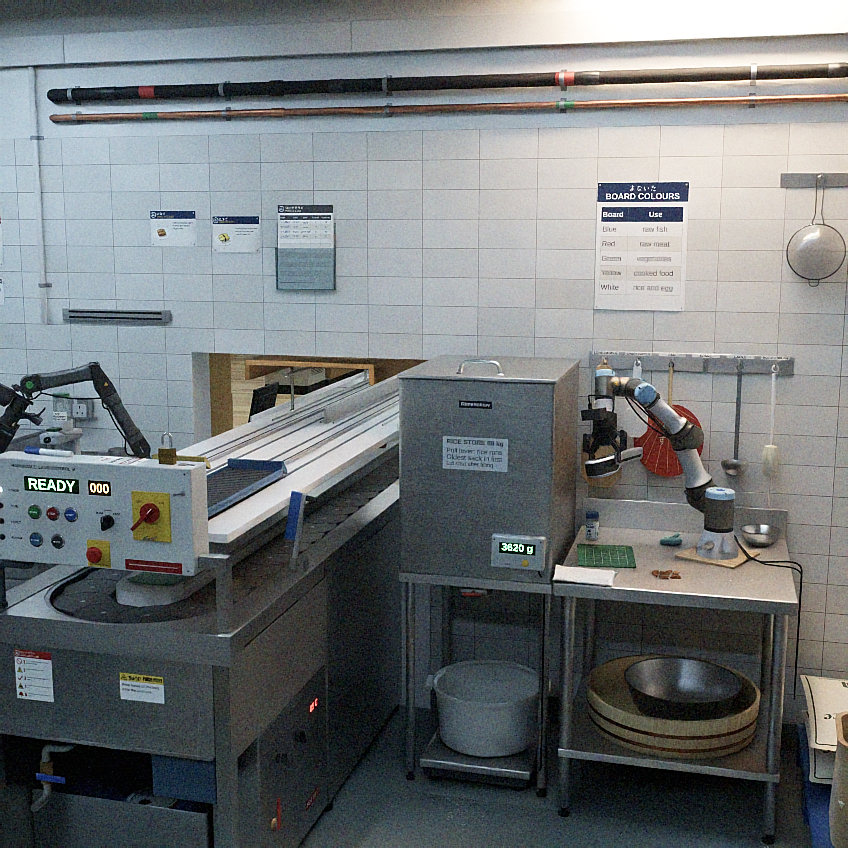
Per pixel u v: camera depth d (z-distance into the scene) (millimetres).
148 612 2874
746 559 3488
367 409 4650
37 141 4217
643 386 3398
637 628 3946
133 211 4181
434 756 3649
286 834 3106
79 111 4167
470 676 3923
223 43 3935
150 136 4116
